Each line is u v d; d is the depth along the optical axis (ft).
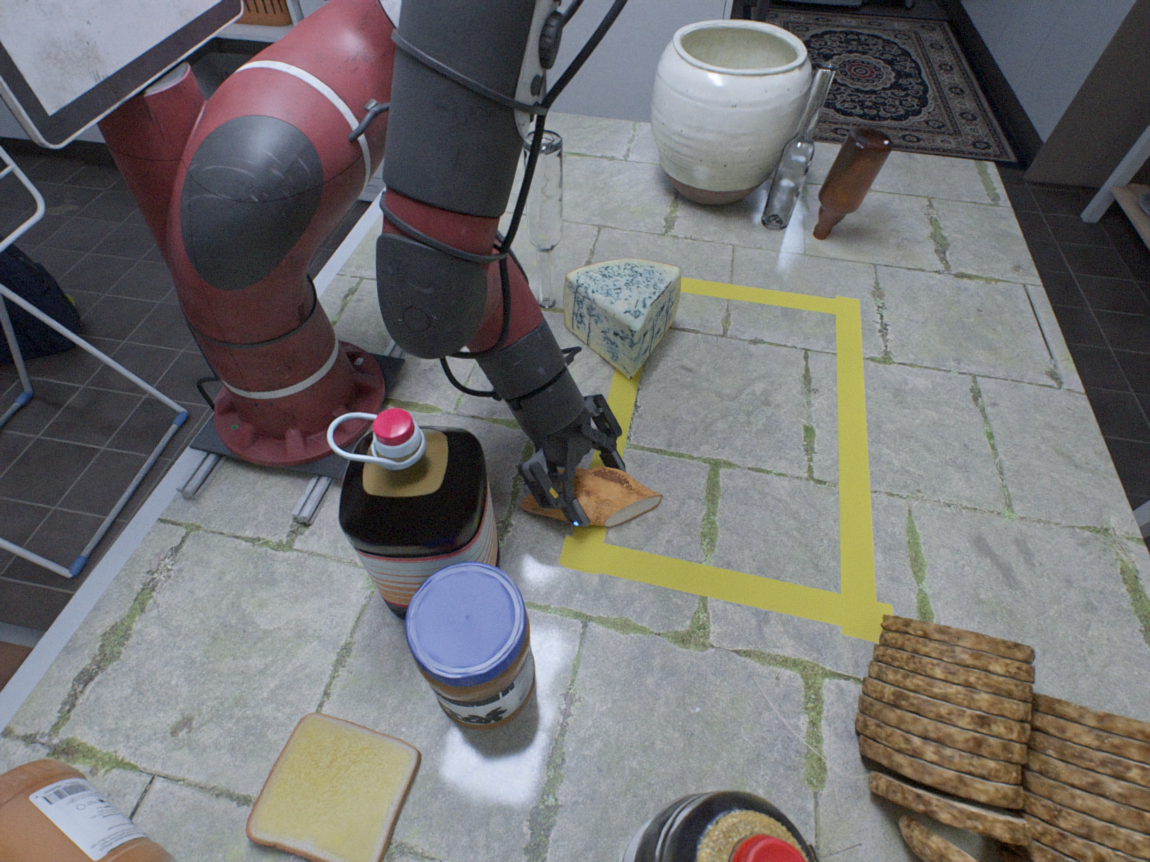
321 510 2.343
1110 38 6.883
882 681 1.909
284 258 1.748
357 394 2.541
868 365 2.836
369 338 2.927
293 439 2.354
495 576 1.575
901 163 3.959
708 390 2.735
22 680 1.961
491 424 2.607
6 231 7.334
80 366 5.969
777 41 3.285
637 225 3.515
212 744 1.842
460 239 1.347
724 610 2.108
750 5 12.114
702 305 3.089
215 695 1.928
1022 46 8.694
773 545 2.263
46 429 5.488
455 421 2.616
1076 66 7.411
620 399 2.698
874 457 2.512
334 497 2.379
